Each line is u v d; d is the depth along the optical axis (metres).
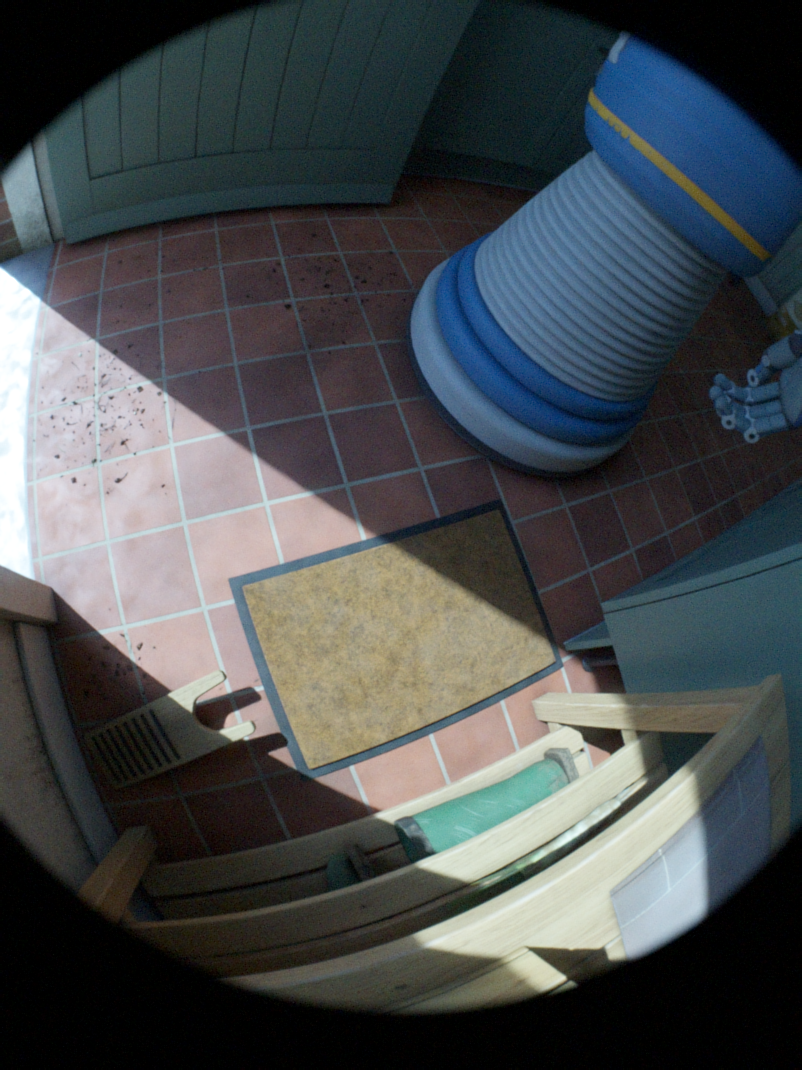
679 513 1.111
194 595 0.718
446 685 0.780
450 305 0.844
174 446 0.787
